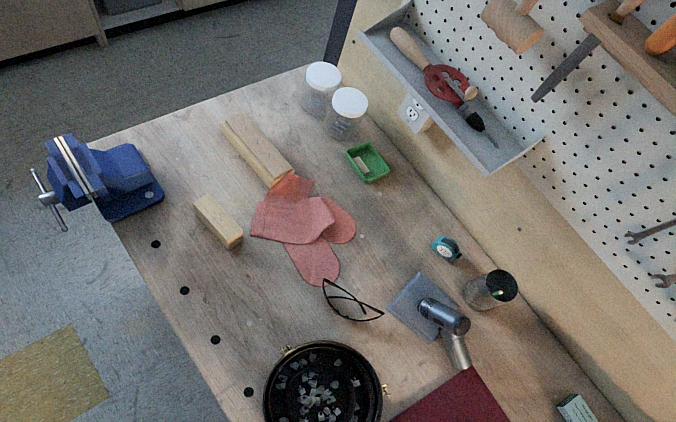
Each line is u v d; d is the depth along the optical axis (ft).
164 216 2.839
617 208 2.089
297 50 7.077
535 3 1.748
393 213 3.227
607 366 2.813
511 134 2.391
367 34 2.484
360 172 3.244
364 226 3.128
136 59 6.320
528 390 2.864
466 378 2.797
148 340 4.750
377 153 3.358
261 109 3.374
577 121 2.032
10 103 5.592
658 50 1.487
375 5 2.880
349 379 2.485
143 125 3.092
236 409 2.445
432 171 3.300
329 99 3.564
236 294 2.725
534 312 3.128
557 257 2.700
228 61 6.670
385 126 3.500
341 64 3.557
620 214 2.092
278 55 6.941
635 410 2.803
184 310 2.615
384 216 3.199
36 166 5.308
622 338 2.593
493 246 3.157
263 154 3.025
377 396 2.477
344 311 2.828
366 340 2.777
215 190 2.997
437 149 3.122
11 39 5.299
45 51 5.946
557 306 2.920
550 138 2.200
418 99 2.327
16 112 5.556
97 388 4.445
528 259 2.924
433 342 2.867
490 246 3.185
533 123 2.238
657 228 1.824
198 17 6.930
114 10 6.019
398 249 3.107
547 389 2.896
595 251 2.322
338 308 2.828
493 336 2.977
